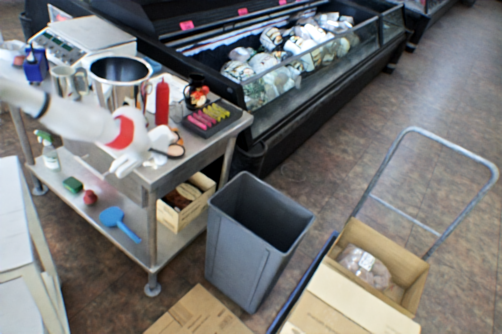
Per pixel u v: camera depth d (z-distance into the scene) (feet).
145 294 5.538
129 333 5.044
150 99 4.757
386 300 4.701
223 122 4.515
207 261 5.530
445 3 21.827
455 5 33.063
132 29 6.167
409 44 18.011
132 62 4.009
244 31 8.758
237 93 5.321
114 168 2.997
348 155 9.717
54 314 3.447
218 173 6.494
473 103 14.688
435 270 7.157
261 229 5.604
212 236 5.009
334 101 9.478
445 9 25.403
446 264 7.347
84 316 5.093
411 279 5.598
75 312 5.109
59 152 6.540
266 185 5.107
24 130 5.675
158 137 3.027
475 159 4.602
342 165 9.298
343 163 9.377
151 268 5.092
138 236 5.503
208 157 4.858
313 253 6.858
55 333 3.684
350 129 10.835
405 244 7.551
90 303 5.252
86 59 4.787
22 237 2.938
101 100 3.690
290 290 6.129
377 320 3.970
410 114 12.560
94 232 6.204
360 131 10.870
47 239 5.908
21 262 2.772
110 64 3.954
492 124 13.429
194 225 5.897
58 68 4.259
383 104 12.722
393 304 4.659
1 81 1.655
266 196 5.207
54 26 5.155
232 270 5.187
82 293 5.341
